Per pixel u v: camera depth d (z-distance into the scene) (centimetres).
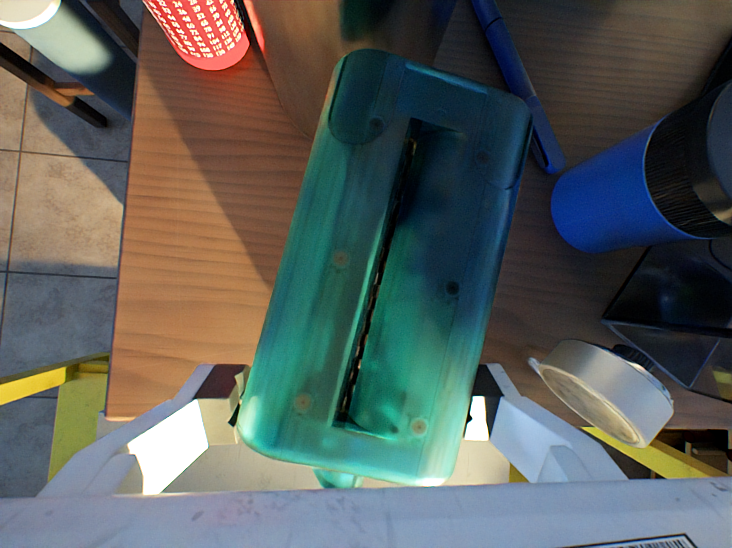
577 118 20.1
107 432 64.5
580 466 6.9
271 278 17.7
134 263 17.0
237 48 17.1
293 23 9.8
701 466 48.2
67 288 87.4
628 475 103.2
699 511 5.4
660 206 13.2
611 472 6.9
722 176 11.1
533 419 8.2
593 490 5.8
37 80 69.7
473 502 5.4
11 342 85.5
